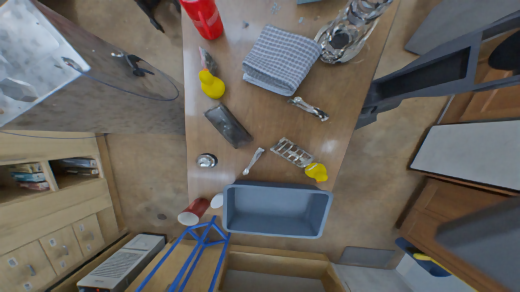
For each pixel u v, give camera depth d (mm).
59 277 1022
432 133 977
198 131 405
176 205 1399
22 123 361
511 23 217
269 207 471
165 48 966
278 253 1453
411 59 904
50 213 918
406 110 1002
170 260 1237
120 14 919
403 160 1119
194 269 1173
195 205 423
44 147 851
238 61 343
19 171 836
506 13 580
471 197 864
